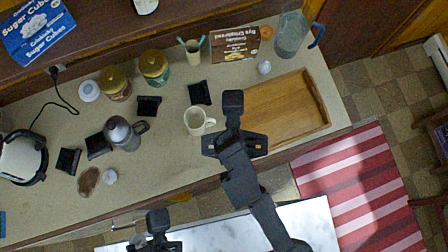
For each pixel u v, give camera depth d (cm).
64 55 61.6
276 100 100.8
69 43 62.4
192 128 89.1
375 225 176.0
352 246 172.8
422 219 177.1
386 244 172.8
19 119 99.6
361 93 199.9
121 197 92.9
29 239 88.9
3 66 61.0
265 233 51.5
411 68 205.9
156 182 94.2
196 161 96.0
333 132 98.9
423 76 204.3
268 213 49.9
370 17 144.5
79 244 172.9
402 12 150.5
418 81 203.1
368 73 204.1
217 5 64.9
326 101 101.8
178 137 98.1
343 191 181.6
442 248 171.9
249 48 98.4
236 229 96.2
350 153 188.1
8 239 88.7
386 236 174.1
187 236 95.5
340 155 187.7
